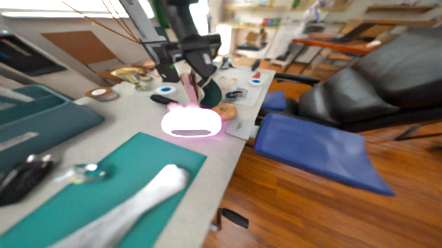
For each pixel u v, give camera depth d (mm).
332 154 189
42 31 834
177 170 173
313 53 2344
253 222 609
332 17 2055
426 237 580
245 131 255
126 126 272
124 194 169
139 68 1213
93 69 1176
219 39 214
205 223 148
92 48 1010
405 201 693
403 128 1164
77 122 233
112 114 303
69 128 227
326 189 734
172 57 377
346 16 1986
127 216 125
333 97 436
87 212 153
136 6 261
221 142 243
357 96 349
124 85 426
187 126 178
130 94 379
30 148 197
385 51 352
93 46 1010
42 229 140
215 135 257
